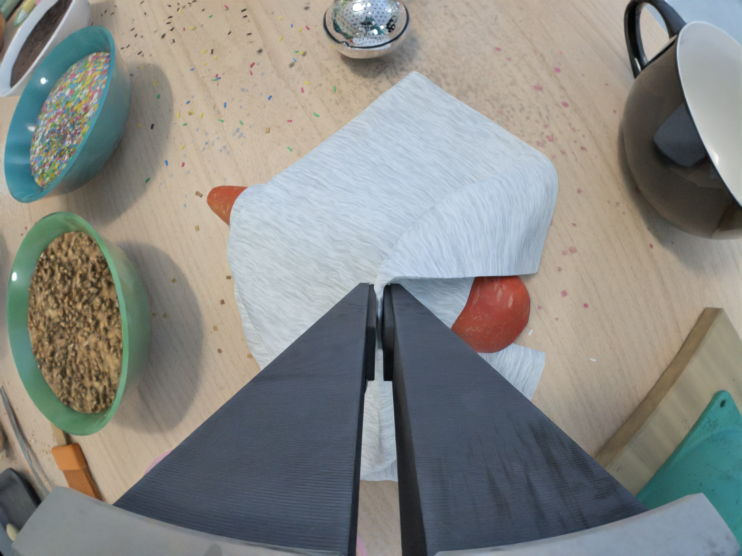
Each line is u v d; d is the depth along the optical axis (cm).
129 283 14.9
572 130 17.0
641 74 12.5
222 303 18.6
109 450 19.5
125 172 19.6
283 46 18.7
